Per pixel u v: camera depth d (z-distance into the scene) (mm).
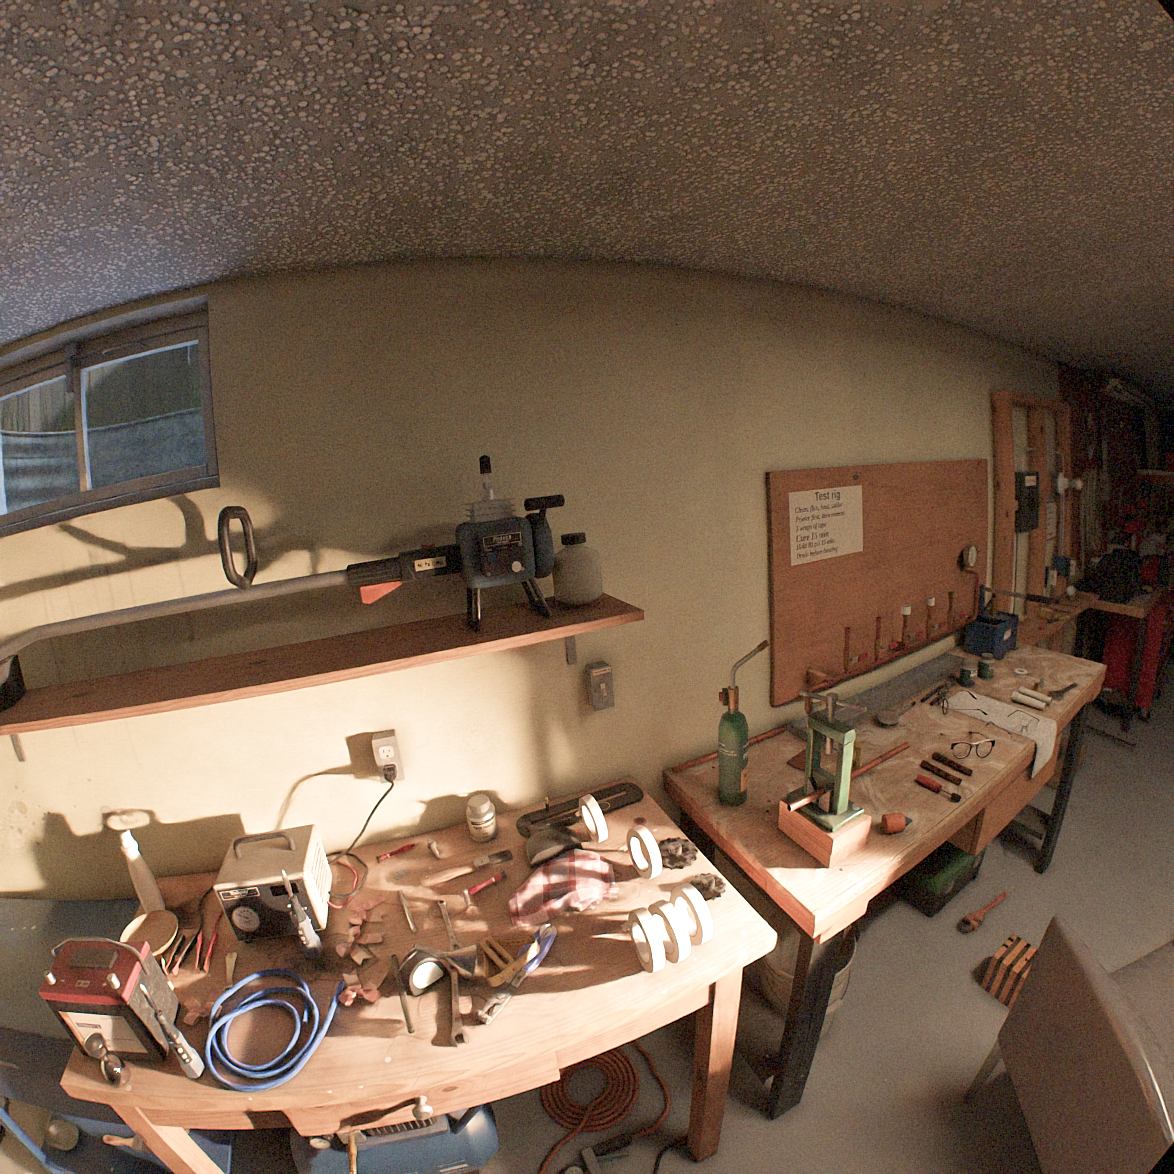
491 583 929
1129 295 940
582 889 905
